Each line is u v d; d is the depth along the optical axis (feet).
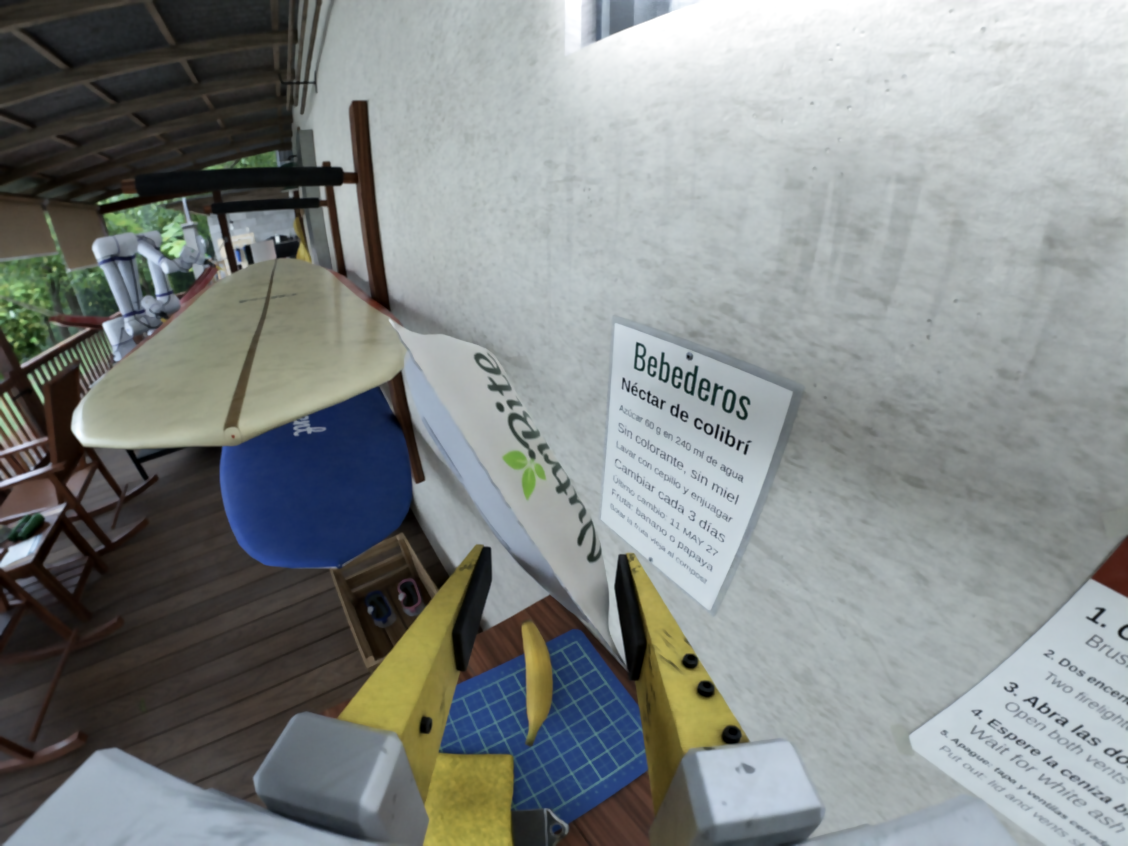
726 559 0.903
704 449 0.866
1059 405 0.317
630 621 0.242
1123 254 0.218
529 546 0.260
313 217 6.527
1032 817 0.349
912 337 0.461
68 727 2.435
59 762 2.102
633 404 1.019
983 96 0.275
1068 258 0.268
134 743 2.591
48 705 2.531
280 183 2.229
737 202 0.619
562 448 1.430
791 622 0.796
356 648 4.231
